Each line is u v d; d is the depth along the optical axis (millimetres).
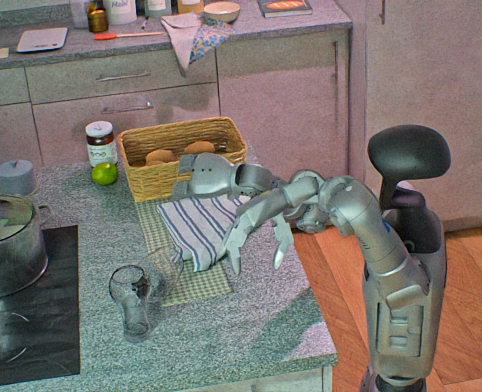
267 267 1775
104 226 1956
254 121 3280
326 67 3221
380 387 1655
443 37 3019
